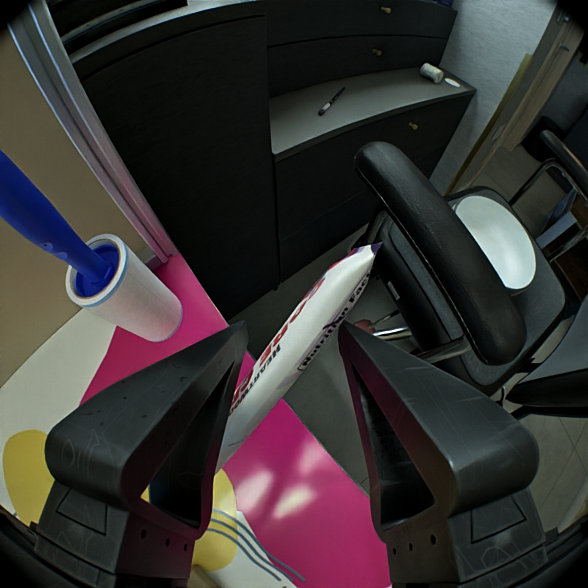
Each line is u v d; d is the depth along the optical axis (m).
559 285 0.480
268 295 1.009
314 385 0.888
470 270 0.225
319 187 0.600
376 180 0.281
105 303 0.134
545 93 0.942
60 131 0.104
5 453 0.156
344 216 0.833
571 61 0.712
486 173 1.356
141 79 0.190
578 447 0.714
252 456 0.187
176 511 0.056
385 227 0.522
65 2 0.107
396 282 0.501
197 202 0.398
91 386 0.200
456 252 0.232
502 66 0.496
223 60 0.228
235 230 0.527
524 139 1.646
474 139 0.795
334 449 0.805
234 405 0.090
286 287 1.023
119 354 0.214
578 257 0.952
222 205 0.443
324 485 0.179
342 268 0.080
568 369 0.227
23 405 0.183
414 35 0.504
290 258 0.820
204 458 0.064
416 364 0.062
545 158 1.572
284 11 0.317
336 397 0.873
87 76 0.151
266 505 0.171
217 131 0.313
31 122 0.084
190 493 0.057
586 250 0.979
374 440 0.067
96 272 0.132
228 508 0.169
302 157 0.473
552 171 1.422
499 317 0.207
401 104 0.515
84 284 0.143
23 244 0.133
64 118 0.089
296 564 0.149
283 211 0.587
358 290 0.077
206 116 0.283
